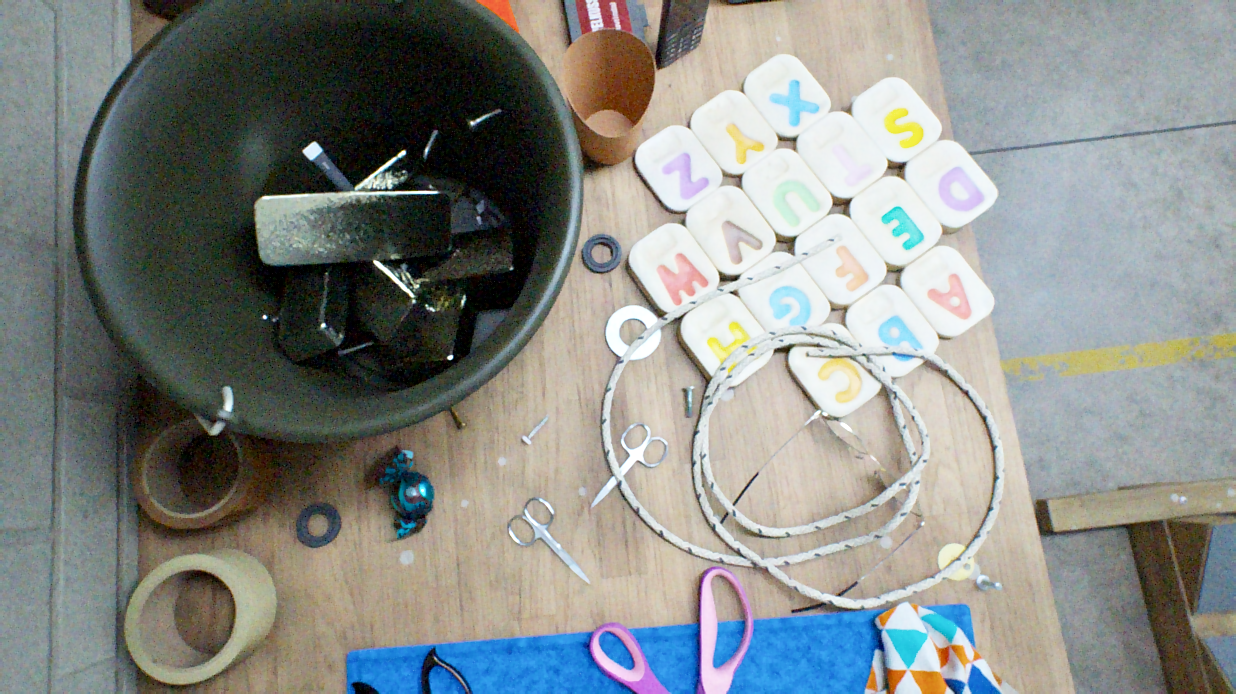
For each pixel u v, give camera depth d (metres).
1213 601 1.393
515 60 0.504
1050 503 1.442
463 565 0.670
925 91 0.755
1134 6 1.750
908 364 0.695
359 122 0.641
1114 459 1.567
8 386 0.549
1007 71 1.720
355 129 0.648
